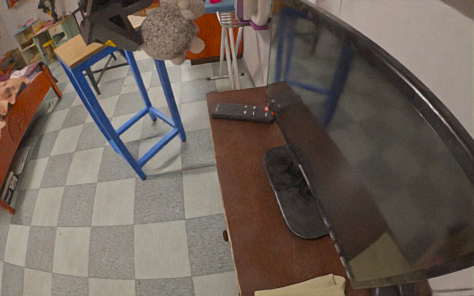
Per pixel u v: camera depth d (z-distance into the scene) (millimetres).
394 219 162
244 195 414
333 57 217
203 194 1108
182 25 159
